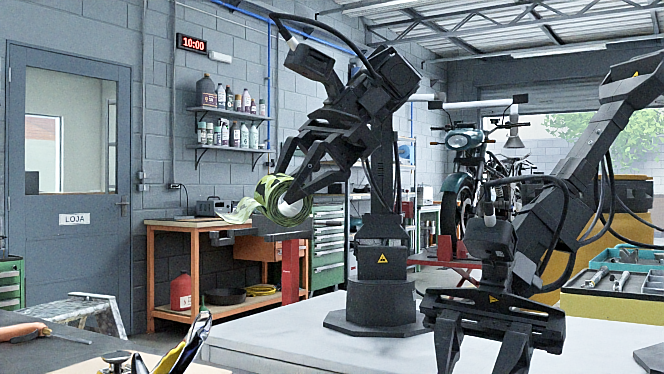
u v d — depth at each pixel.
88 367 0.838
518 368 0.564
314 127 0.708
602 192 0.738
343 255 6.124
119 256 4.329
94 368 0.834
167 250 4.730
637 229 3.971
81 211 4.056
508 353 0.546
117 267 4.314
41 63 3.792
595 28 7.987
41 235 3.800
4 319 1.222
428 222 9.350
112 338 1.085
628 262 2.697
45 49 3.809
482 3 6.896
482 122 9.698
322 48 6.682
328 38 6.790
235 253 5.289
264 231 3.305
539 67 8.868
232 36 5.388
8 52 3.595
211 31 5.148
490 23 7.812
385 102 0.693
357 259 1.042
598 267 2.402
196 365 0.855
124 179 4.366
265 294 5.102
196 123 4.996
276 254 5.065
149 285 4.500
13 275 3.107
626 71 0.745
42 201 3.806
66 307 1.928
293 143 0.701
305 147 0.709
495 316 0.592
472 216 4.608
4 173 3.588
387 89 0.758
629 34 8.203
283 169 0.696
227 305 4.670
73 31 3.990
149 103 4.566
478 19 7.649
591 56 8.459
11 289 3.097
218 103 5.045
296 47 0.644
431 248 4.944
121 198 4.344
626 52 8.201
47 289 3.835
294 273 3.292
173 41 4.747
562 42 8.724
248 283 5.591
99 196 4.181
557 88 8.975
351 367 0.806
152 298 4.514
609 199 3.937
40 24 3.781
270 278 5.881
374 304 0.990
